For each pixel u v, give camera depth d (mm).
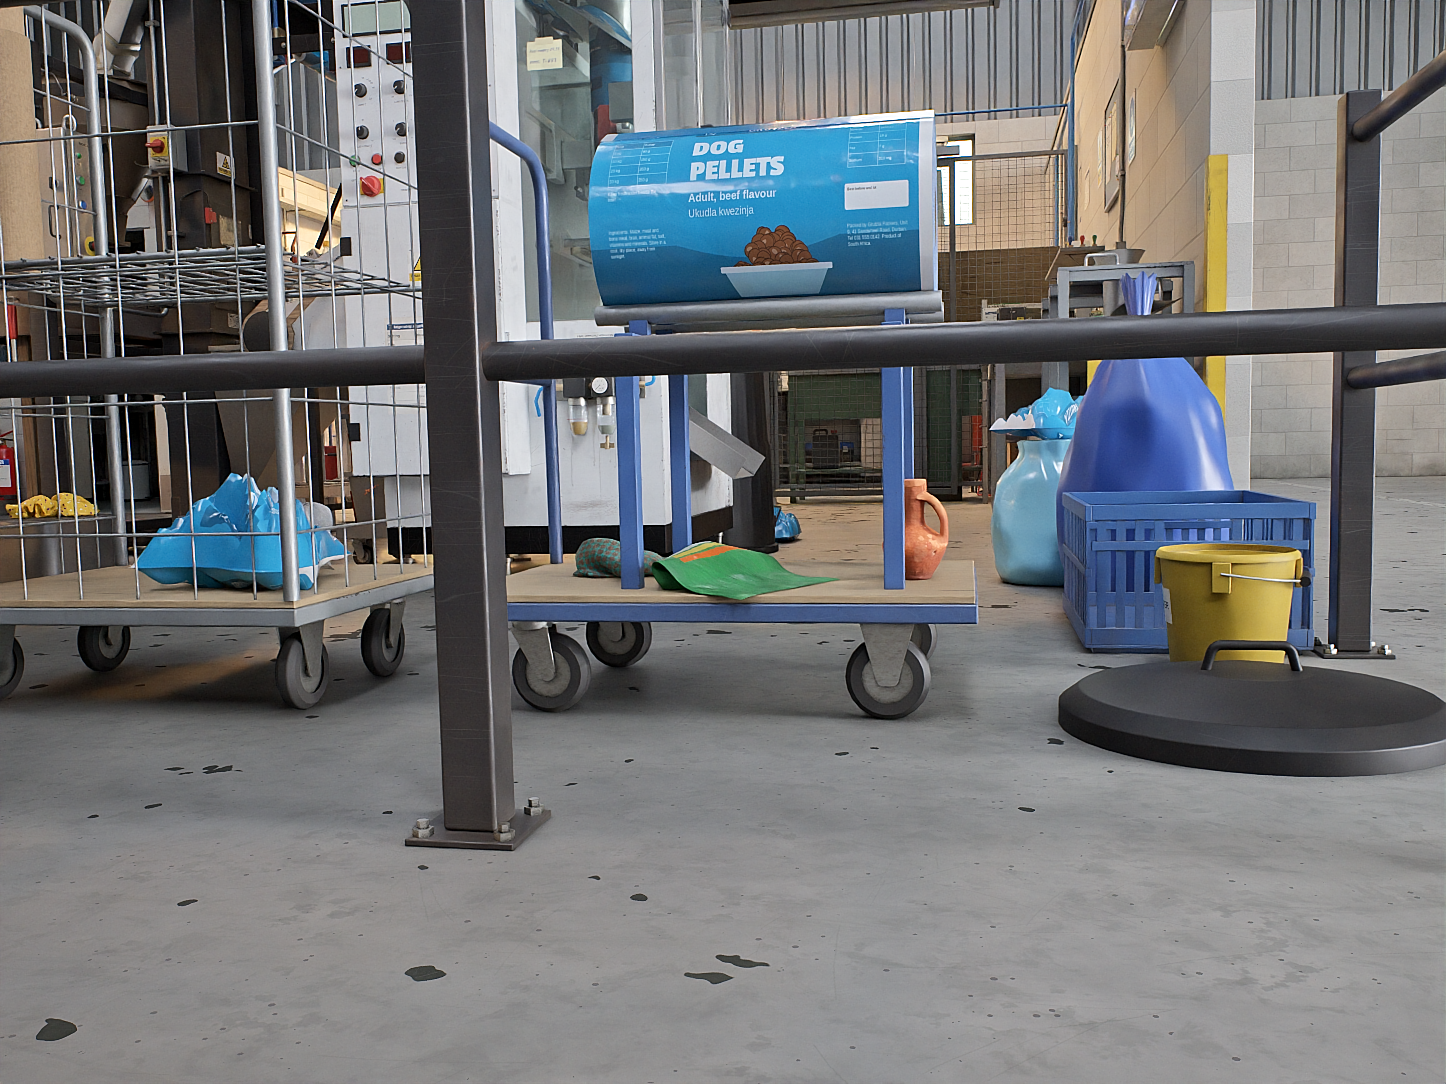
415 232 3293
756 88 11371
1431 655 2224
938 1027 861
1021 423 3408
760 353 1205
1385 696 1599
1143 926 1030
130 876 1211
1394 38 10283
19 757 1706
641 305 1940
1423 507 6359
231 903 1131
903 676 1800
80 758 1692
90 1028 890
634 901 1113
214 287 2232
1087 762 1551
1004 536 3410
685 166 1870
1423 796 1375
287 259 5665
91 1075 822
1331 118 10338
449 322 1255
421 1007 911
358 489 4402
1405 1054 809
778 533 5008
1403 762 1470
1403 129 10238
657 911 1088
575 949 1010
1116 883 1130
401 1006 913
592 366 1242
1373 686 1647
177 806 1449
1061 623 2706
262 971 981
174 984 961
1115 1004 890
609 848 1261
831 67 11207
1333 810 1332
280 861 1245
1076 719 1674
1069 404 3412
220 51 4541
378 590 2095
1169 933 1014
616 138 1959
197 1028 886
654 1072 809
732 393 4484
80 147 3836
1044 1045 832
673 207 1860
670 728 1790
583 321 3414
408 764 1619
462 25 1227
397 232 3303
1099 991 911
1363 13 10344
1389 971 934
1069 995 906
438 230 1249
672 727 1796
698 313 1916
